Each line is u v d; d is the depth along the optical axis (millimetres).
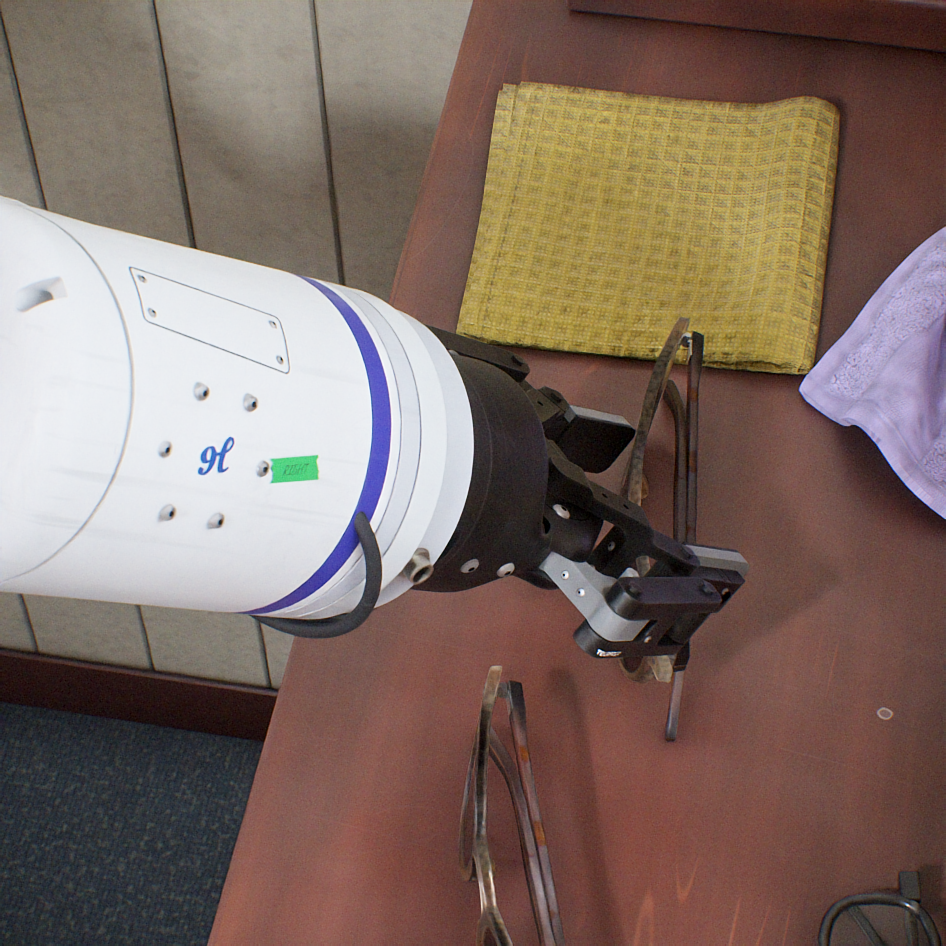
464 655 961
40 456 656
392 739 940
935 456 994
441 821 920
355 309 764
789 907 896
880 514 992
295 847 916
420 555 778
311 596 763
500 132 1108
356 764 935
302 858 913
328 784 930
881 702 943
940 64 1131
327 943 894
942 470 992
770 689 948
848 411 1003
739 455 1010
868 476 1003
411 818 921
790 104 1101
